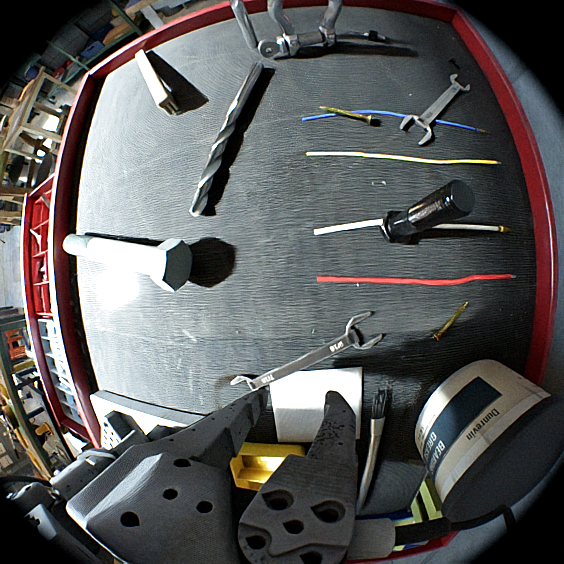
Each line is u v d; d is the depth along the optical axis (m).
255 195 0.139
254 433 0.156
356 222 0.130
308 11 0.110
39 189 0.304
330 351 0.137
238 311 0.148
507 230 0.105
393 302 0.130
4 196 0.936
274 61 0.125
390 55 0.107
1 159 0.694
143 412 0.157
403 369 0.133
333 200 0.131
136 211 0.156
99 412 0.168
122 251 0.136
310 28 0.114
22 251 0.313
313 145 0.129
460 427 0.086
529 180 0.093
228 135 0.131
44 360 0.358
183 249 0.136
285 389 0.147
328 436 0.066
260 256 0.142
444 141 0.111
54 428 1.209
